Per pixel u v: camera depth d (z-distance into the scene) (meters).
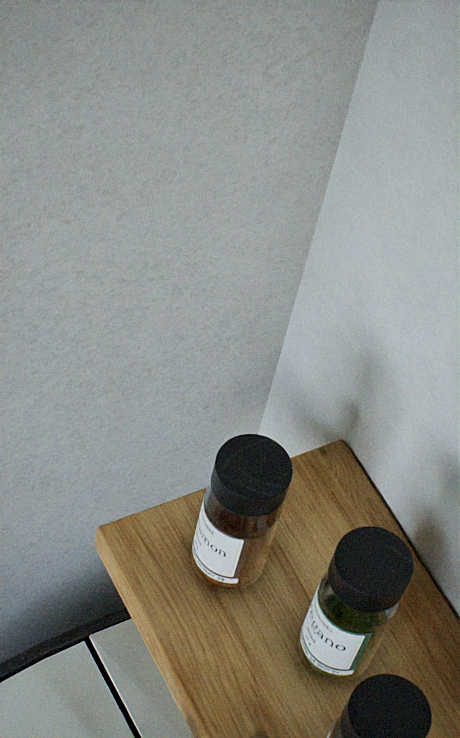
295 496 0.885
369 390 0.870
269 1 0.698
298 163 0.812
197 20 0.685
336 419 0.921
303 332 0.927
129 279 0.822
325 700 0.807
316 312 0.902
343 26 0.738
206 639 0.819
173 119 0.733
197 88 0.723
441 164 0.730
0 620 1.078
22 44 0.645
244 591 0.841
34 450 0.915
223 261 0.852
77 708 0.982
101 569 1.091
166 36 0.684
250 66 0.729
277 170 0.808
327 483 0.894
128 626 1.018
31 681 0.994
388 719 0.697
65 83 0.677
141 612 0.825
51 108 0.685
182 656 0.811
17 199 0.724
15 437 0.893
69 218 0.755
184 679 0.803
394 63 0.741
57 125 0.696
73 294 0.808
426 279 0.776
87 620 1.150
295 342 0.941
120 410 0.927
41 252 0.766
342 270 0.856
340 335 0.883
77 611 1.128
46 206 0.739
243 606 0.835
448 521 0.831
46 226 0.751
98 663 1.058
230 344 0.927
